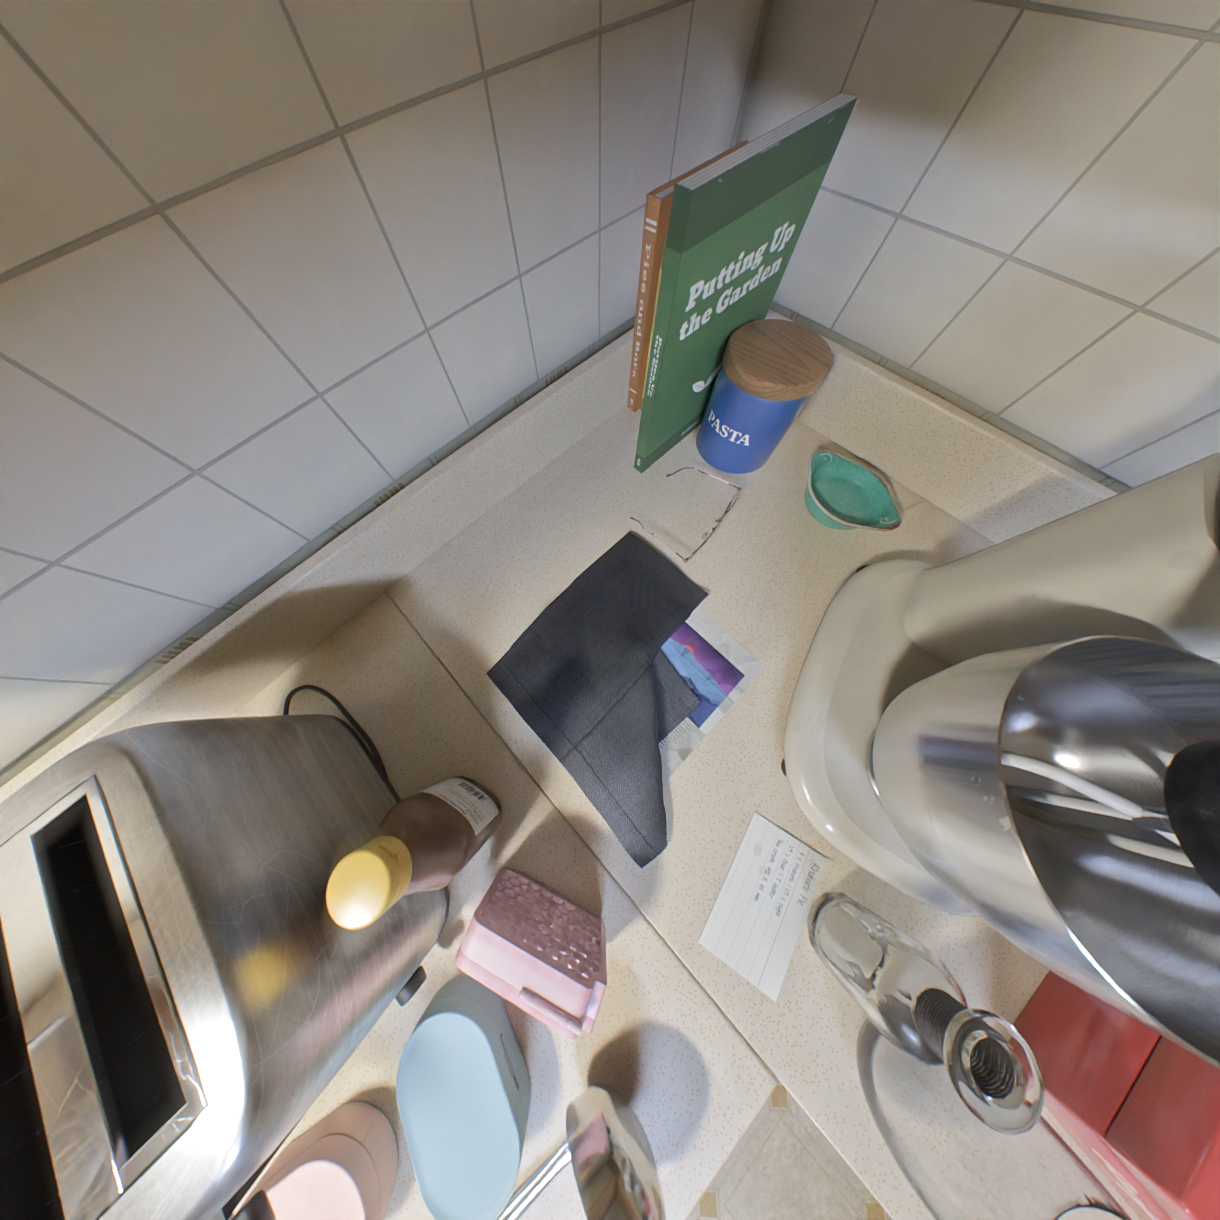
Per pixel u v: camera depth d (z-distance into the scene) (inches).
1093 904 8.50
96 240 6.02
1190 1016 6.18
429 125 7.93
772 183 9.97
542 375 15.86
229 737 9.48
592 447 19.41
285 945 6.93
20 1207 5.27
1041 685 9.83
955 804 7.24
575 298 14.18
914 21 9.57
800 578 16.03
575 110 9.67
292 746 10.93
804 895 11.78
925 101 10.34
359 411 11.36
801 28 11.05
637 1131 8.82
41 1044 5.70
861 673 13.04
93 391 7.17
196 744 8.60
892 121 11.04
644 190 12.89
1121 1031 8.83
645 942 11.58
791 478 18.05
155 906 6.41
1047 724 10.26
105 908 7.02
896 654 13.22
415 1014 11.17
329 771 11.36
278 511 11.70
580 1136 8.50
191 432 8.75
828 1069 10.21
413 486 14.15
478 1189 8.67
